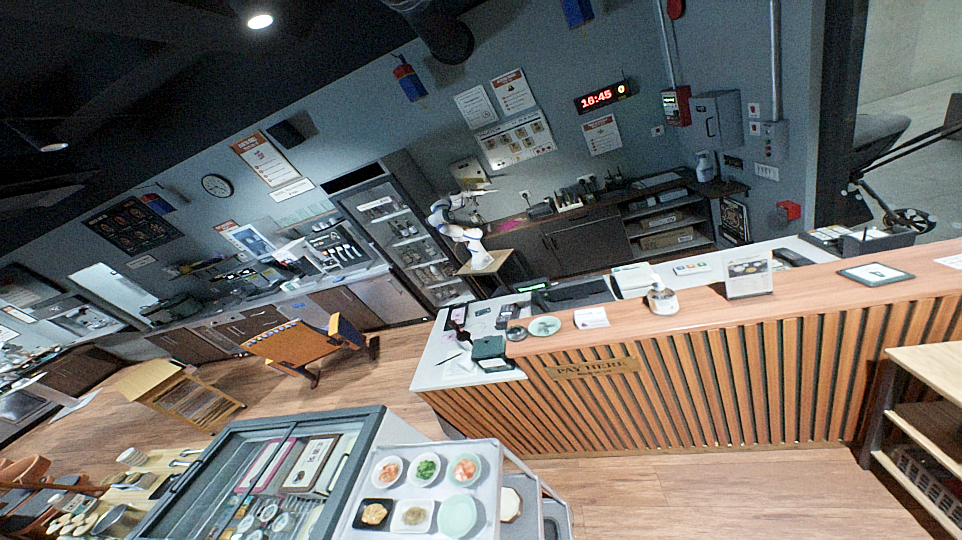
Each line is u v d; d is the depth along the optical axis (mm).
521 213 3061
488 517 869
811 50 1144
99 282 4849
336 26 2291
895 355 822
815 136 1316
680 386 1130
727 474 1357
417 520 912
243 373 3881
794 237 1321
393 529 912
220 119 2817
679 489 1371
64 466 3451
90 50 1910
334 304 3331
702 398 1182
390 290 3122
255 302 3558
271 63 2489
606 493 1453
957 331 844
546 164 2768
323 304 3349
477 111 2543
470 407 1394
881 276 843
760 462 1353
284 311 3515
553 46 2233
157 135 2977
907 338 878
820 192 1430
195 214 3534
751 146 1698
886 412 962
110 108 2324
